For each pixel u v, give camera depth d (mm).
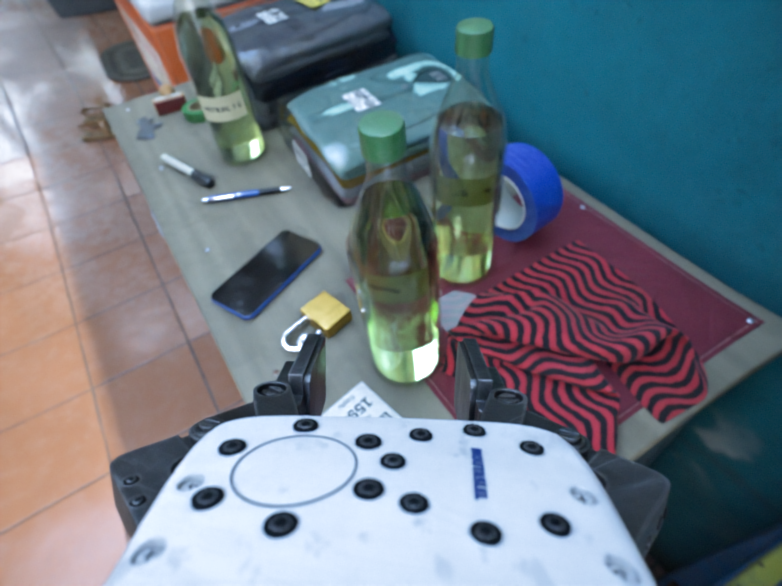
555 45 681
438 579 78
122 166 2253
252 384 561
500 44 770
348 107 756
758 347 543
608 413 491
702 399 507
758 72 501
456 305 608
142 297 1716
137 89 2733
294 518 91
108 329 1634
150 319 1648
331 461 109
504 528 90
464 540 87
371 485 99
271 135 896
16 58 3015
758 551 674
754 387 663
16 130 2508
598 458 141
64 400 1471
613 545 90
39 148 2396
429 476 104
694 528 918
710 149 565
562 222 691
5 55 3034
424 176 782
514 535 89
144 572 83
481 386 165
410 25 954
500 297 590
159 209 781
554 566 83
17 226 2021
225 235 729
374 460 109
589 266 633
